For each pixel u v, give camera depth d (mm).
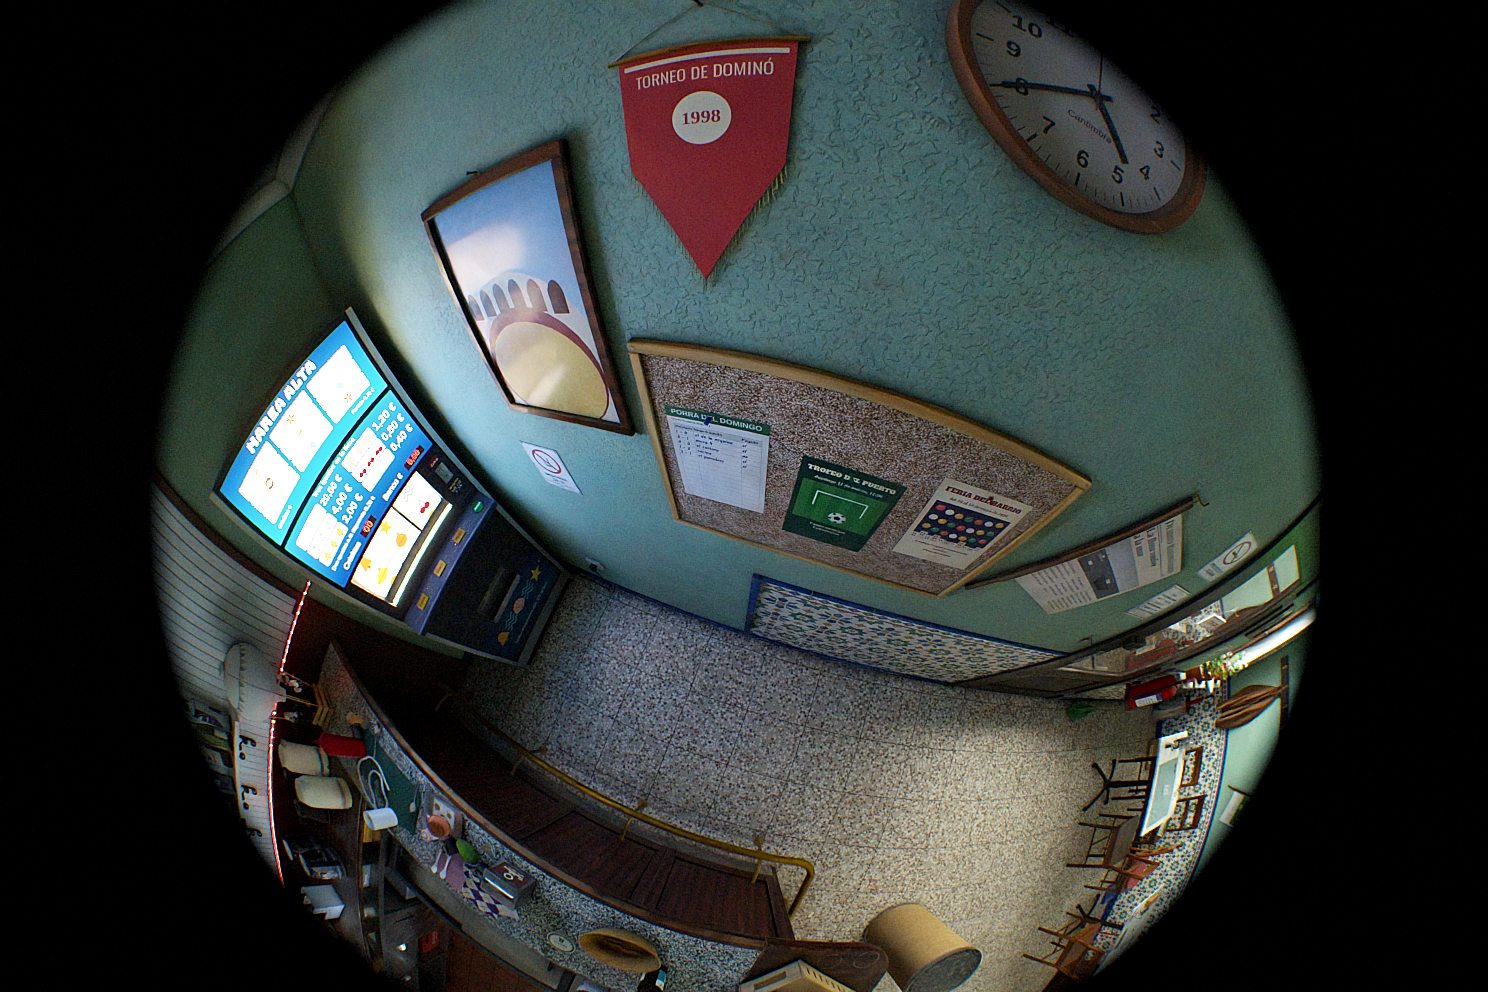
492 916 271
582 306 382
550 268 333
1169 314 94
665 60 99
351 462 538
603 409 565
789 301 315
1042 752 1259
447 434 961
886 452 433
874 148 151
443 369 610
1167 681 578
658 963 266
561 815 987
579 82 112
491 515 1200
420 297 406
